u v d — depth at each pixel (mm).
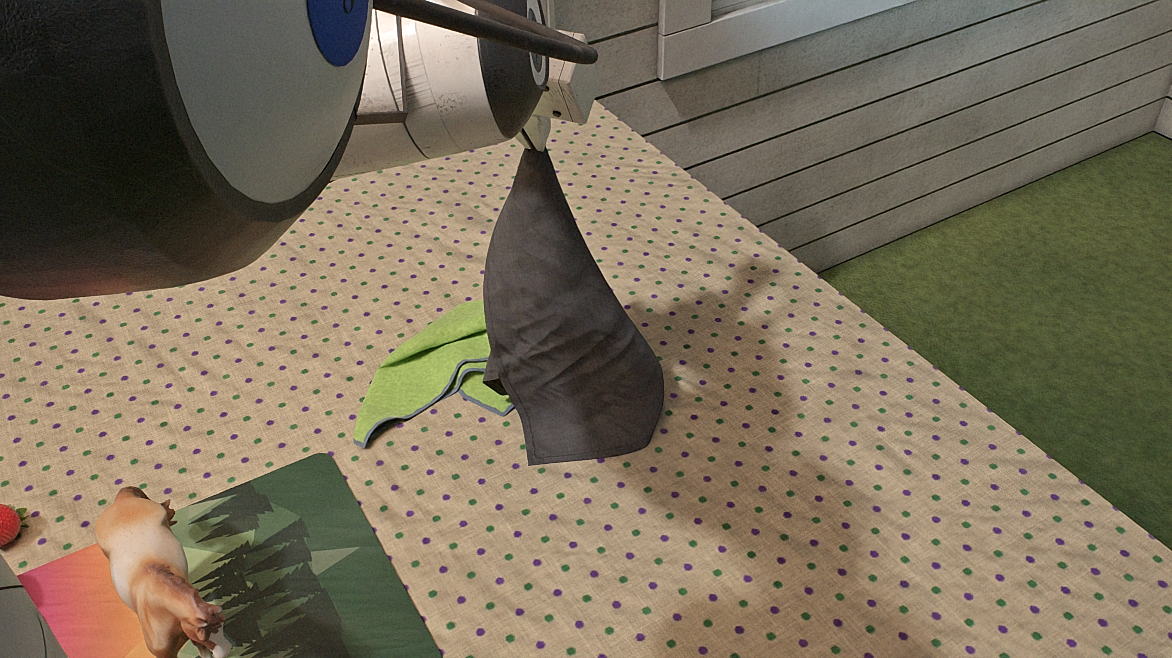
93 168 133
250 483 960
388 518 928
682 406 1026
